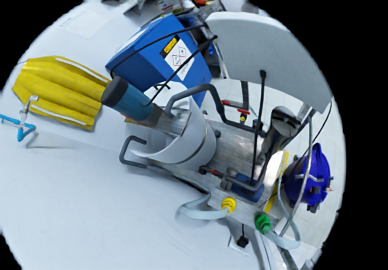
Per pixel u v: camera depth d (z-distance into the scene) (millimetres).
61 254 75
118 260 128
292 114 203
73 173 303
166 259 170
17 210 55
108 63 574
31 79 201
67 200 186
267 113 729
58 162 298
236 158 728
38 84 277
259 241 321
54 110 472
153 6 407
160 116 460
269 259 180
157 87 519
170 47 535
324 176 167
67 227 127
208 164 839
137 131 679
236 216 310
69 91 509
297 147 531
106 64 611
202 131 523
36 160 207
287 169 532
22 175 117
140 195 415
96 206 232
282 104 623
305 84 71
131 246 172
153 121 438
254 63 152
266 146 408
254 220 268
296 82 95
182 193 680
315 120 356
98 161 550
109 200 287
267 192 559
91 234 150
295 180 352
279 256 408
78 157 450
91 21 243
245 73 204
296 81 92
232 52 161
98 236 155
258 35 67
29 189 115
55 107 476
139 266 133
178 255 190
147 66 553
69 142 582
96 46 467
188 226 328
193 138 485
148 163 1258
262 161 614
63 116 540
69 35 221
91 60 520
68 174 279
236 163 723
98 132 855
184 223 339
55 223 114
